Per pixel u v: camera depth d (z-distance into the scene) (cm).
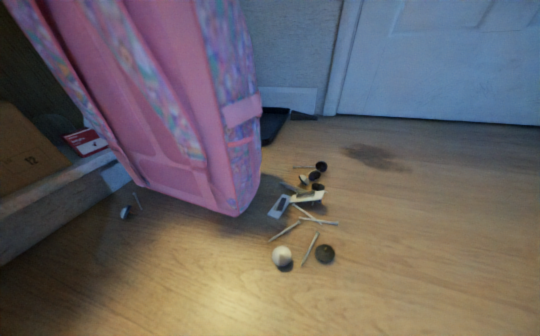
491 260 26.2
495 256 26.6
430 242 28.9
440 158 47.0
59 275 27.6
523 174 40.5
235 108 21.4
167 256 29.2
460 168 43.3
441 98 60.3
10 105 25.5
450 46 52.0
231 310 23.0
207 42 16.1
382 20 53.0
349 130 63.1
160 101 19.1
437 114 63.6
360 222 32.5
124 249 30.6
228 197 30.8
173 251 29.8
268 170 46.6
